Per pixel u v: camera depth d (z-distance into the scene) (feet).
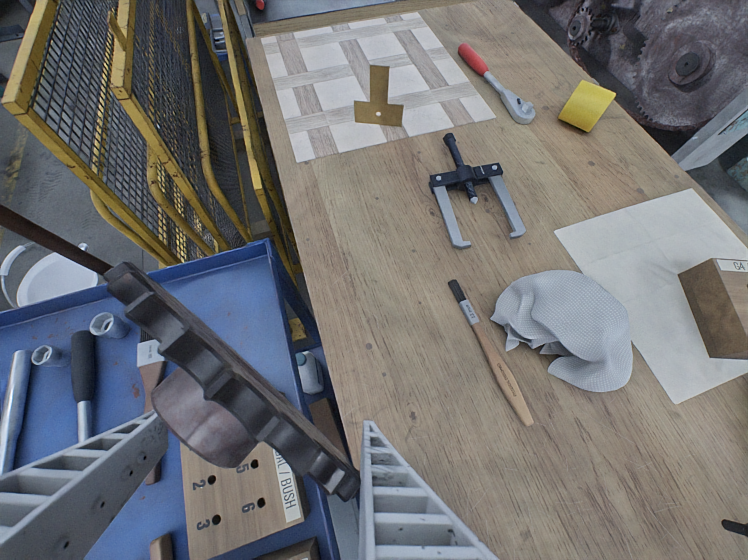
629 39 5.836
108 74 2.467
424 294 1.407
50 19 1.829
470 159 1.771
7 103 1.416
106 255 4.706
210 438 0.354
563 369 1.173
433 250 1.507
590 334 1.028
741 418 1.183
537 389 1.231
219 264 1.605
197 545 1.038
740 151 5.778
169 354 0.251
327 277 1.441
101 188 1.959
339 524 2.889
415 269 1.462
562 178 1.714
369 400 1.211
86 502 0.270
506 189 1.573
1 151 5.674
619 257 1.493
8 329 1.473
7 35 7.382
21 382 1.322
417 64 2.155
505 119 1.922
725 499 1.068
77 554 0.262
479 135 1.858
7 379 1.372
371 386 1.234
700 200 1.653
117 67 1.578
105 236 4.855
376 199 1.641
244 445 0.384
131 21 1.836
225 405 0.269
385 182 1.692
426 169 1.735
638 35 5.671
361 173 1.720
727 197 5.279
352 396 1.217
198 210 2.384
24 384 1.330
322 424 3.075
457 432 1.164
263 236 4.697
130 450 0.324
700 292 1.338
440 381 1.243
